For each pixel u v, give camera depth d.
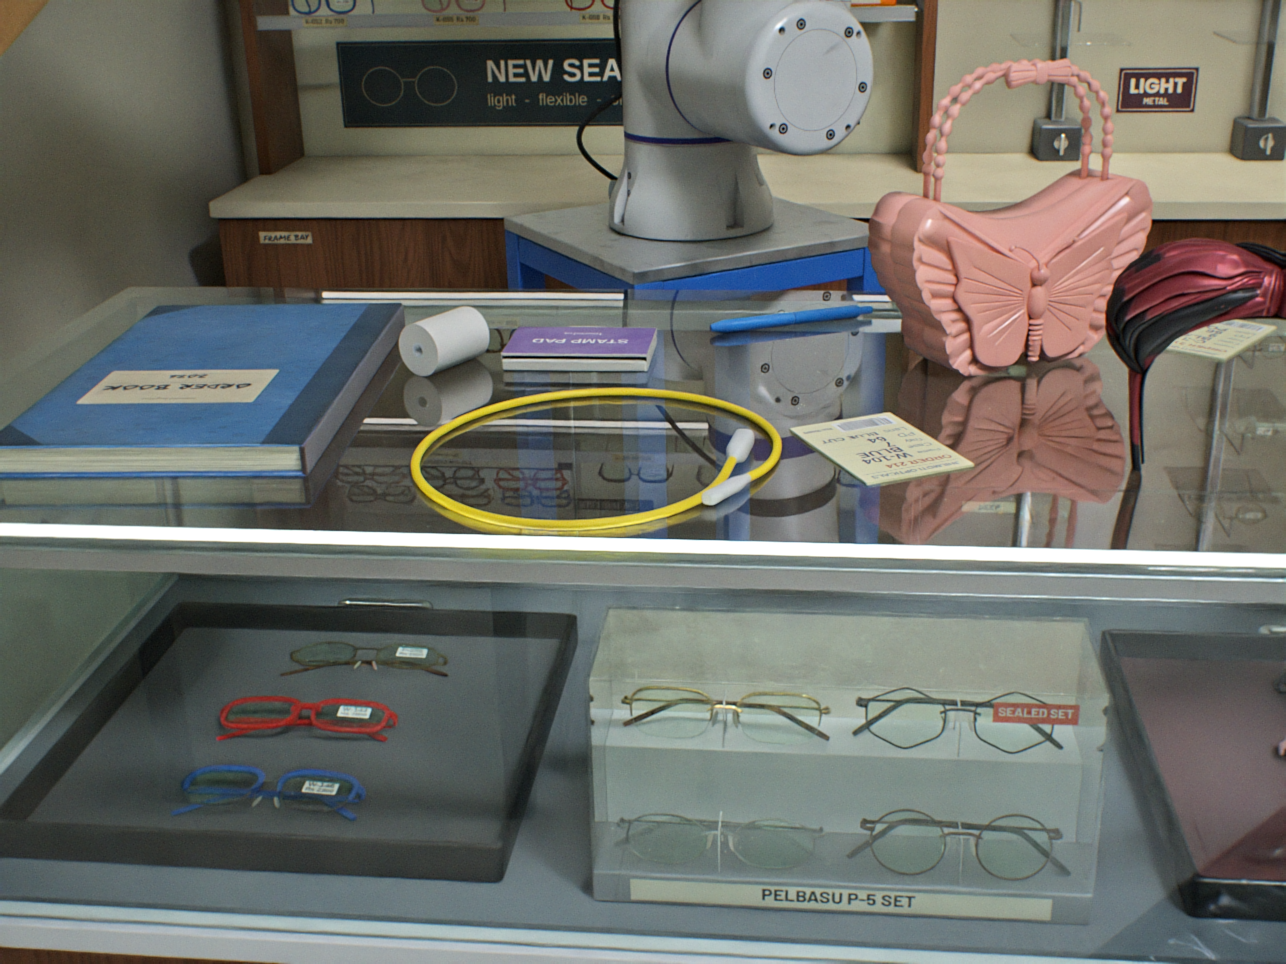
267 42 2.539
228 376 1.064
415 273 2.383
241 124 2.747
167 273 2.451
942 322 1.066
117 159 2.267
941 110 1.047
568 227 1.824
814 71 1.536
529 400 1.057
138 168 2.338
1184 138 2.559
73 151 2.132
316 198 2.374
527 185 2.432
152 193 2.389
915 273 1.042
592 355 1.120
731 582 0.829
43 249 2.054
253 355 1.109
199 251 2.577
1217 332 1.176
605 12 2.416
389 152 2.719
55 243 2.087
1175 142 2.563
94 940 0.978
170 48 2.444
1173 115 2.547
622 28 1.726
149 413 0.993
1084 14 2.501
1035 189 2.310
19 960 0.992
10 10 1.099
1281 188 2.277
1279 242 2.219
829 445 0.966
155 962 0.980
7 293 1.965
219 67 2.646
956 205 2.240
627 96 1.743
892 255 1.058
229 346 1.132
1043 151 2.514
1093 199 1.100
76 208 2.144
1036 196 1.129
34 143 2.024
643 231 1.752
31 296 2.025
